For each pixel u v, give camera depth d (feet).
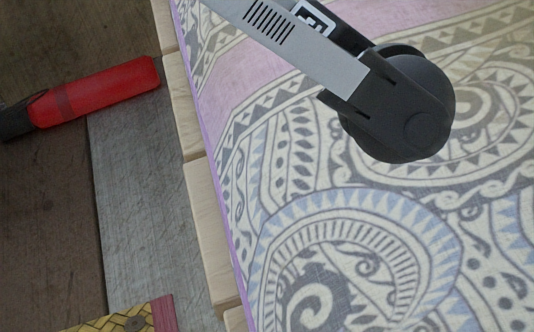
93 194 5.559
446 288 2.137
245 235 2.484
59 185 5.627
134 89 5.923
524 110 2.434
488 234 2.207
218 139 2.776
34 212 5.525
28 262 5.273
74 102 5.891
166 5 3.867
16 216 5.539
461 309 2.091
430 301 2.122
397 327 2.103
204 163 3.215
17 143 5.974
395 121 1.326
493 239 2.195
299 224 2.381
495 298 2.093
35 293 5.110
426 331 2.075
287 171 2.505
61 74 6.075
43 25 5.889
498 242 2.186
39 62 6.010
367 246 2.274
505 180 2.299
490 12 2.731
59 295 5.061
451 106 1.387
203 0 1.162
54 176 5.690
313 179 2.462
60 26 5.910
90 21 5.924
